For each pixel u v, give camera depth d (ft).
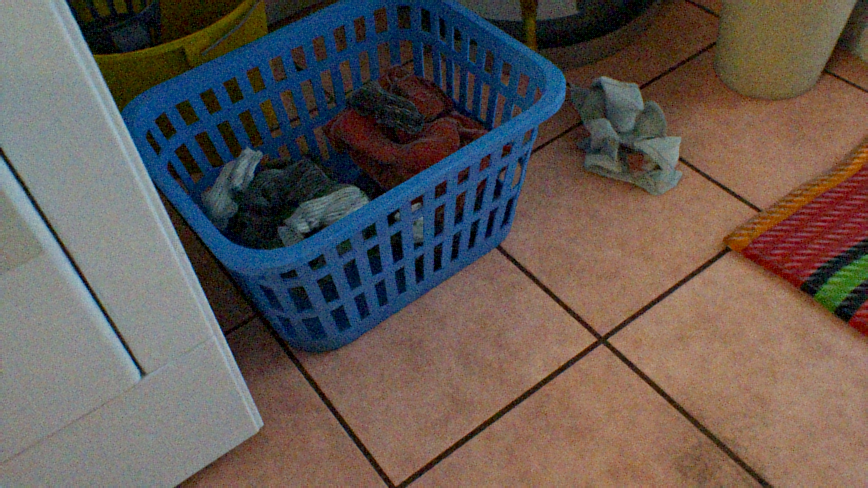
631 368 3.504
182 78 3.603
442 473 3.243
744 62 4.448
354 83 4.160
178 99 3.626
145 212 2.321
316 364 3.625
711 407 3.353
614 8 4.878
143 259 2.416
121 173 2.199
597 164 4.224
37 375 2.384
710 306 3.682
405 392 3.498
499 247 4.008
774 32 4.221
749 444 3.238
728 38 4.459
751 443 3.240
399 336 3.693
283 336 3.626
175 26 4.724
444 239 3.575
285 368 3.623
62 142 2.047
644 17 4.924
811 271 3.727
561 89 3.372
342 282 3.264
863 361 3.449
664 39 5.008
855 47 4.740
